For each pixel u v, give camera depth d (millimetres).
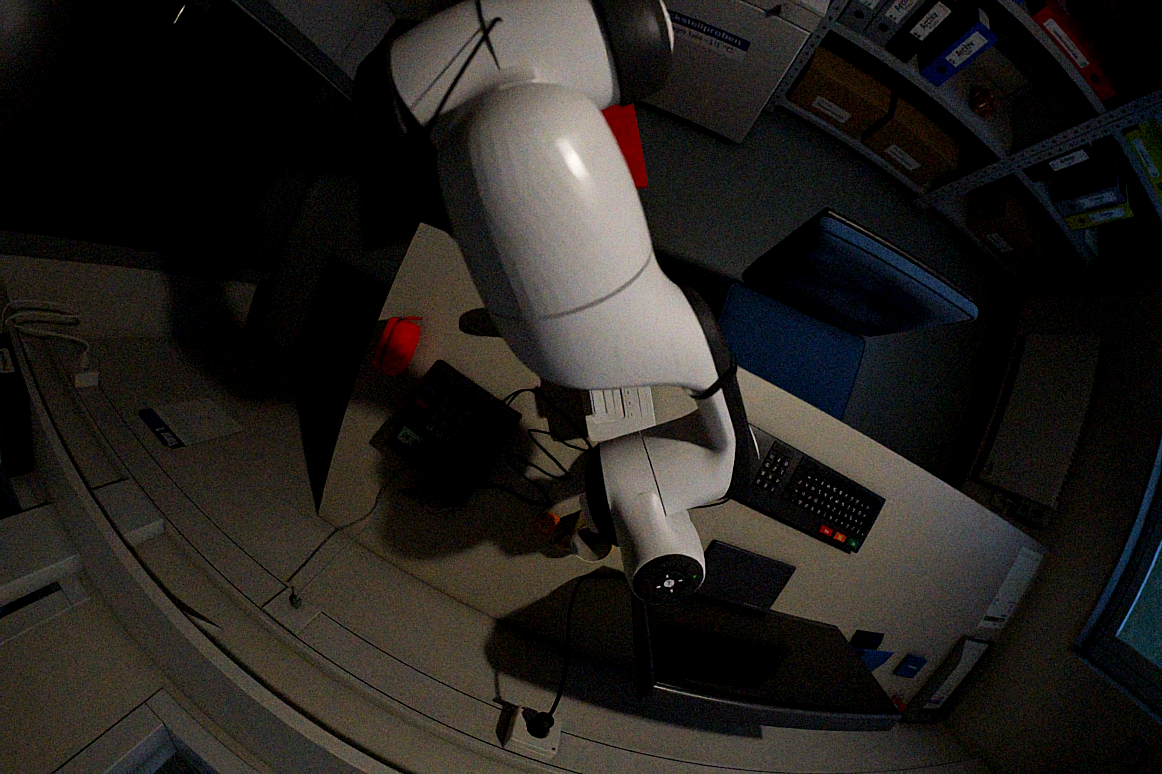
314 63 1166
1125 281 596
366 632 623
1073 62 290
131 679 229
